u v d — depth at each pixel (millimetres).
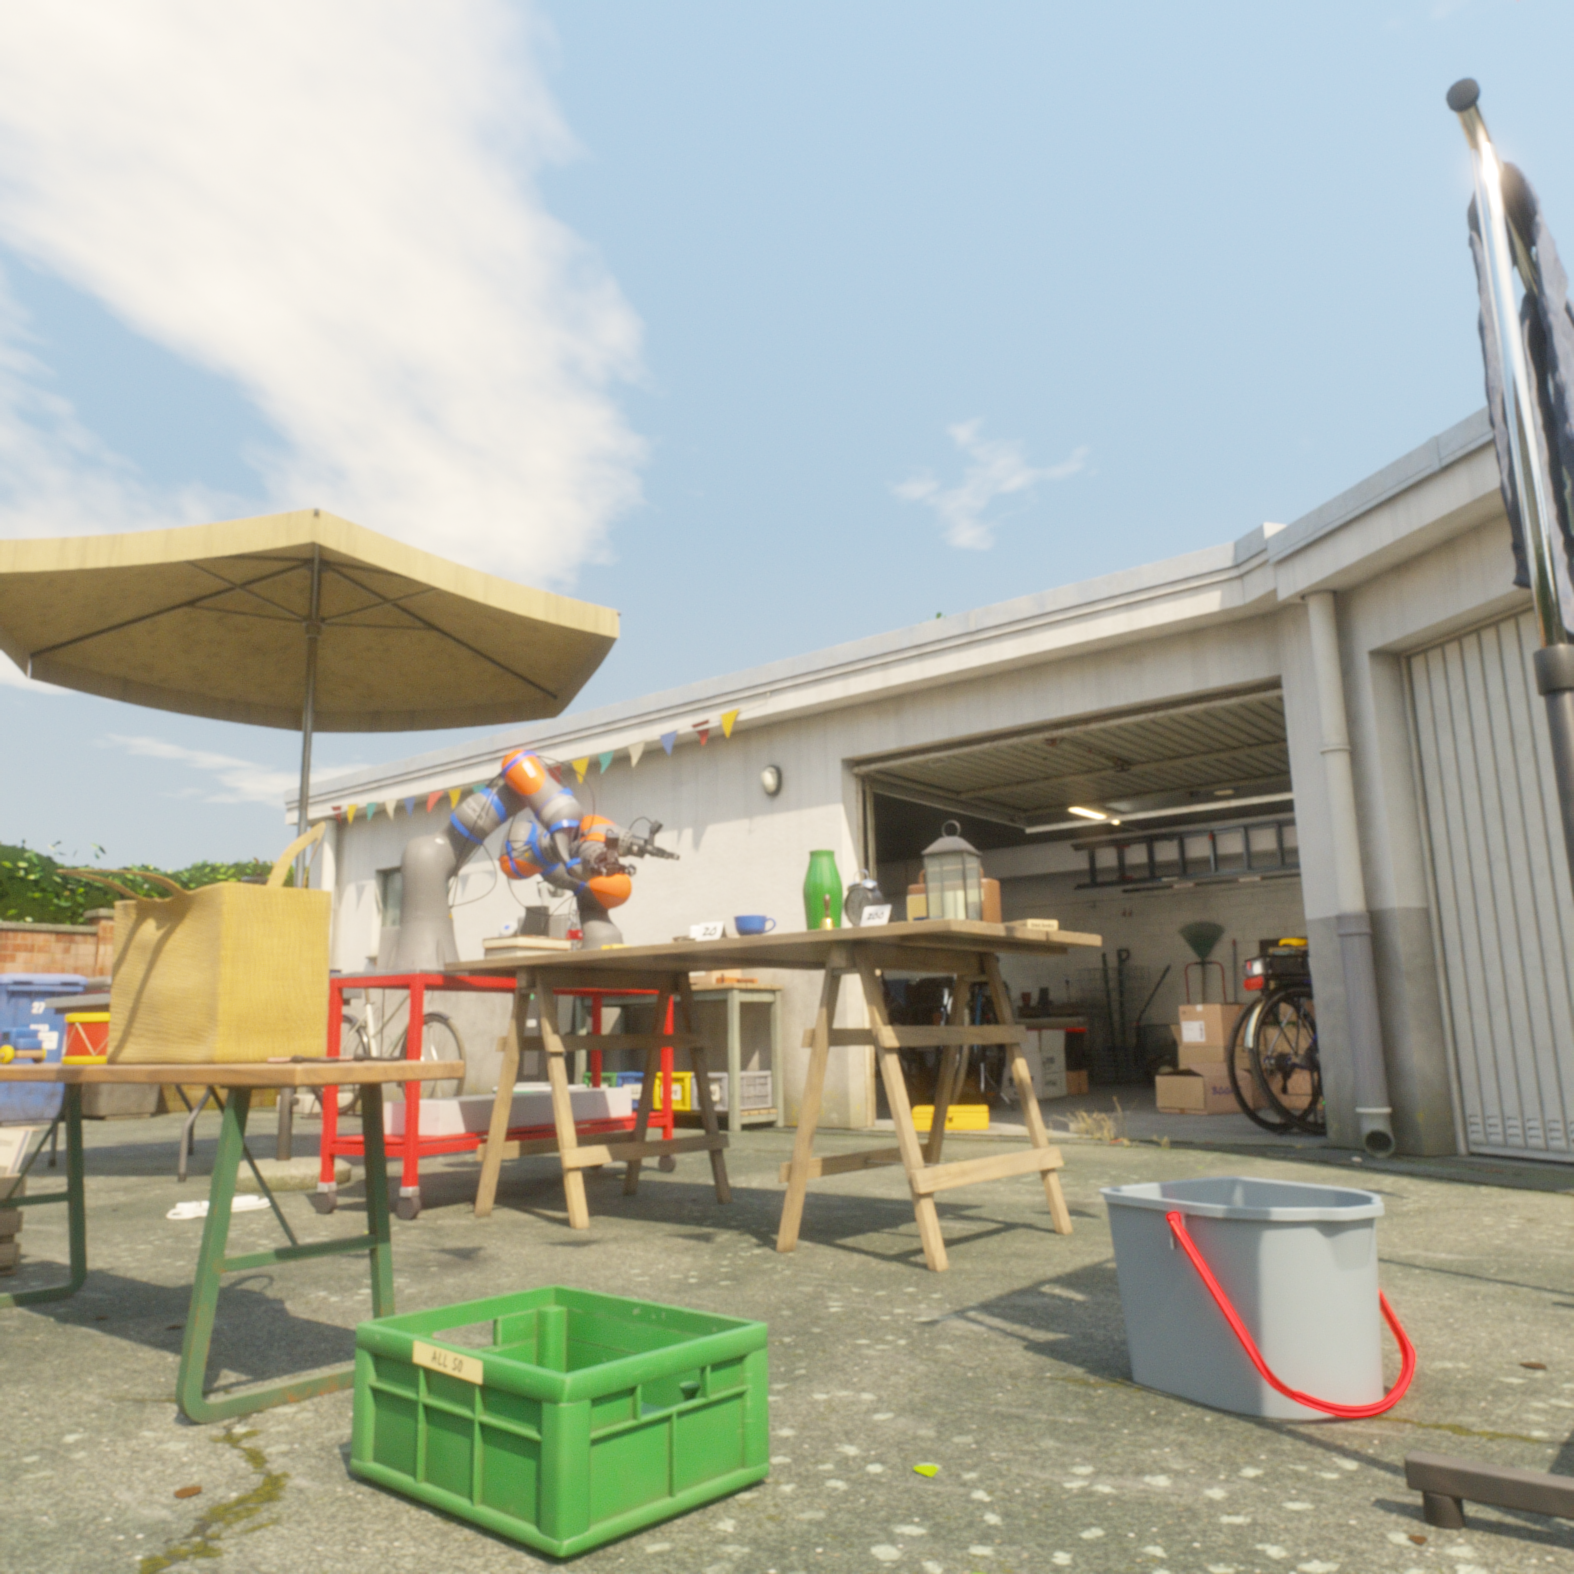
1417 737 5097
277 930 1976
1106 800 8395
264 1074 1684
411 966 3867
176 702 5633
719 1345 1369
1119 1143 5639
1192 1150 5202
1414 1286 2398
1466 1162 4557
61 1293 2532
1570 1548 1188
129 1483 1445
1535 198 1442
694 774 7931
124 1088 9160
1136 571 5925
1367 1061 4893
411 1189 3583
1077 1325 2133
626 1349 1568
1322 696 5204
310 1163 4515
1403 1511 1287
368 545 3955
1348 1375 1601
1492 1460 1432
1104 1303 2302
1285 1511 1293
